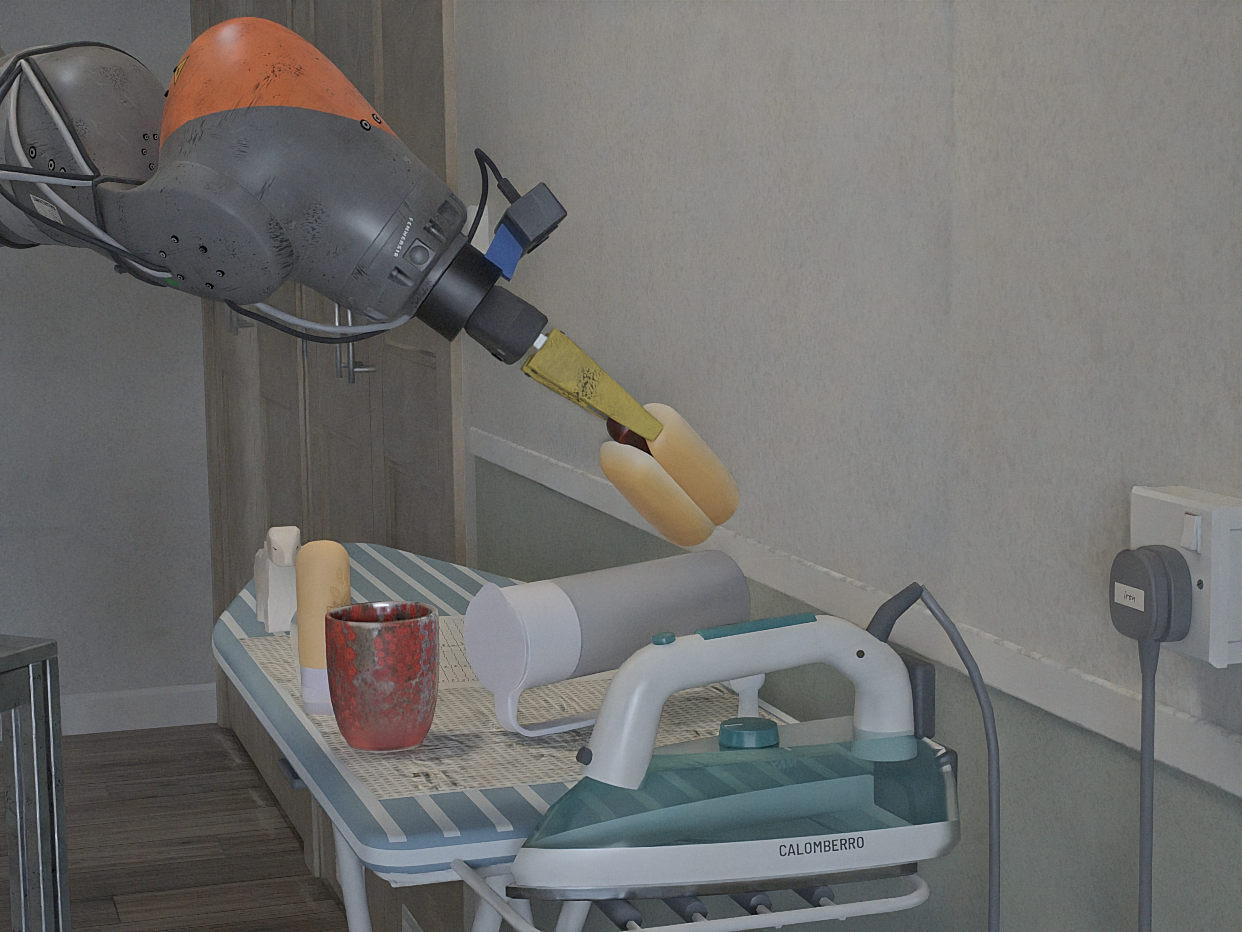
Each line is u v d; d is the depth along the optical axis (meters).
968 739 1.514
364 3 3.327
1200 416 1.222
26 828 2.090
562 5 2.335
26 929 2.101
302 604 1.672
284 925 3.830
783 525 1.817
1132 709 1.293
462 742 1.593
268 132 1.326
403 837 1.369
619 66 2.163
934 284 1.528
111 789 4.718
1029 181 1.392
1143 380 1.276
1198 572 1.170
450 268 1.380
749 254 1.858
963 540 1.506
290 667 1.848
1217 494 1.204
